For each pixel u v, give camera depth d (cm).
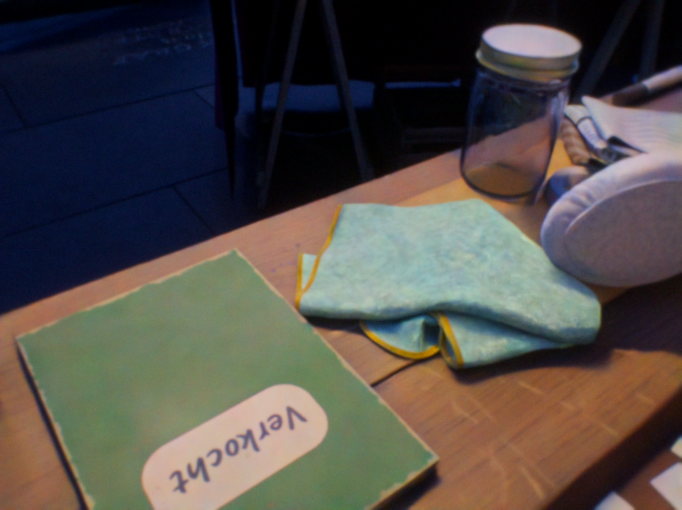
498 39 43.1
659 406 30.7
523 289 36.5
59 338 35.1
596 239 36.3
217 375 33.2
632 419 32.7
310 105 238.4
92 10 326.7
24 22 308.9
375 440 30.2
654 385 34.6
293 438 30.2
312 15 220.1
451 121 211.7
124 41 290.3
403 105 204.9
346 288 39.7
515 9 228.4
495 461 30.5
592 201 35.5
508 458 30.6
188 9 331.6
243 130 220.5
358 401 32.0
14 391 33.3
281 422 30.9
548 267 38.6
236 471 28.7
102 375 33.0
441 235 40.8
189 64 269.1
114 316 36.6
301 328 36.2
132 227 172.2
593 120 55.5
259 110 200.9
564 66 41.2
